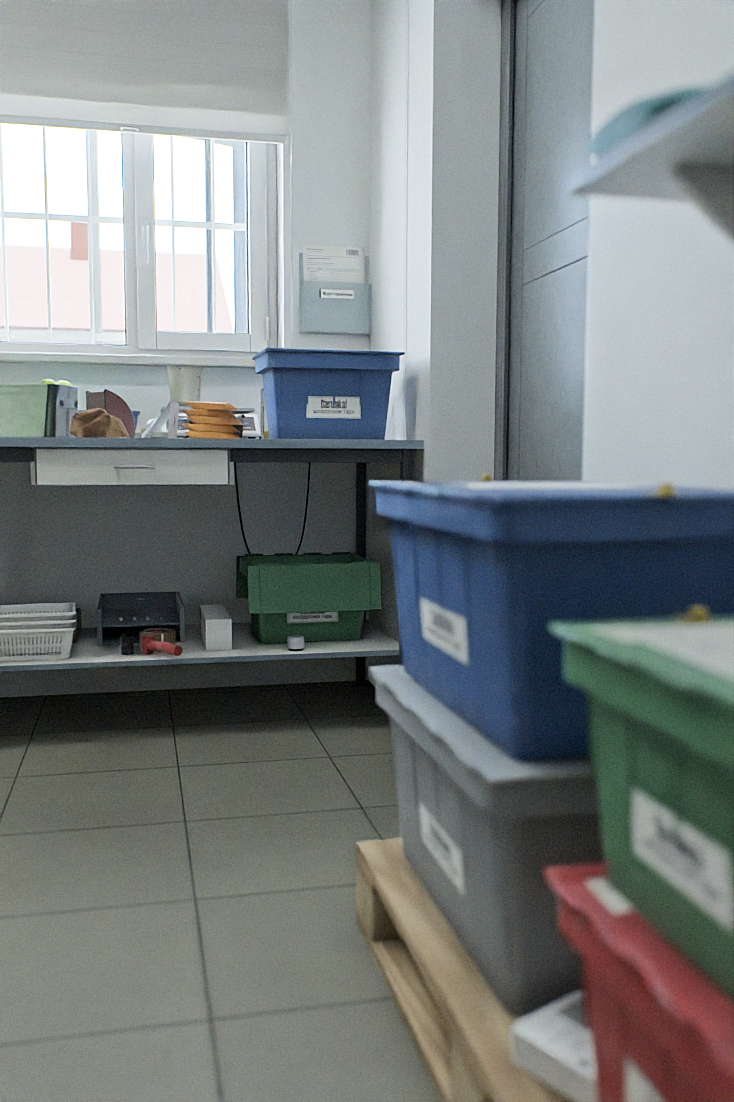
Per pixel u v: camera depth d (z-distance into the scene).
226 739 2.854
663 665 0.787
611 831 0.941
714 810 0.754
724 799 0.738
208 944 1.660
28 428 2.693
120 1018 1.442
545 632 1.132
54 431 2.692
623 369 1.676
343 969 1.581
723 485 1.396
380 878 1.578
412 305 2.943
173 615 3.184
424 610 1.466
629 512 1.109
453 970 1.297
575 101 2.320
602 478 1.760
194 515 3.420
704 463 1.442
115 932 1.701
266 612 2.939
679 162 0.952
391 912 1.490
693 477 1.471
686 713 0.744
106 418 2.654
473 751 1.202
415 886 1.549
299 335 3.438
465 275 2.777
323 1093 1.274
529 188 2.598
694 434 1.466
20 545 3.306
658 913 0.864
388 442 2.812
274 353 2.772
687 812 0.795
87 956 1.619
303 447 2.761
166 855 2.028
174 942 1.667
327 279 3.424
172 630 2.949
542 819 1.145
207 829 2.169
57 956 1.619
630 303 1.648
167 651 2.784
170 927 1.719
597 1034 0.970
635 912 0.913
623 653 0.836
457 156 2.739
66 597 3.354
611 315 1.715
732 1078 0.697
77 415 2.679
